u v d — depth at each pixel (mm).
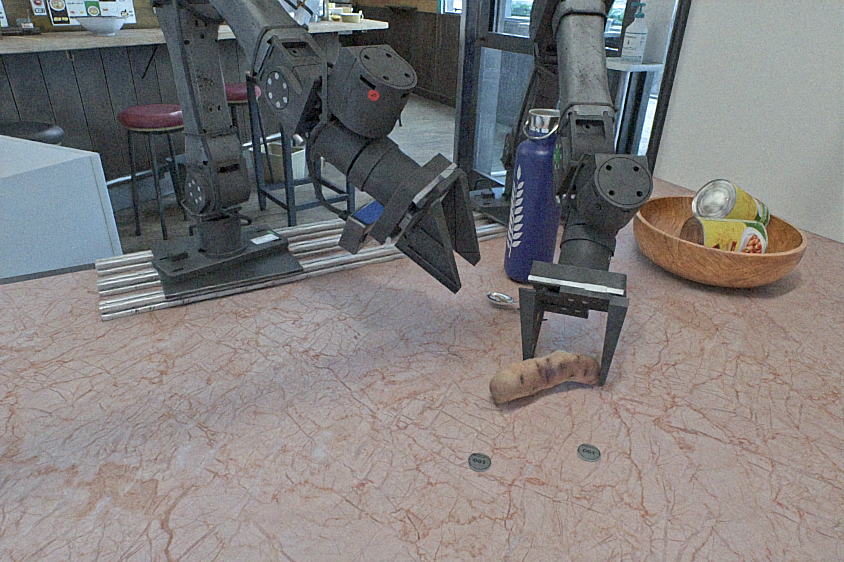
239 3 565
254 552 423
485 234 970
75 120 2680
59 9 2542
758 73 1094
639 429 560
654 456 528
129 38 2487
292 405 574
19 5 2407
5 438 517
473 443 536
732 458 528
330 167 3834
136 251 2550
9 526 434
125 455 504
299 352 658
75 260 1285
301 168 3526
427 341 689
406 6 6372
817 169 1037
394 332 704
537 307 619
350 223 588
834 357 687
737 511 473
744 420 577
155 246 843
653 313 769
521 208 775
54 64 2534
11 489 466
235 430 539
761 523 462
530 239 787
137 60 2876
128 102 2893
